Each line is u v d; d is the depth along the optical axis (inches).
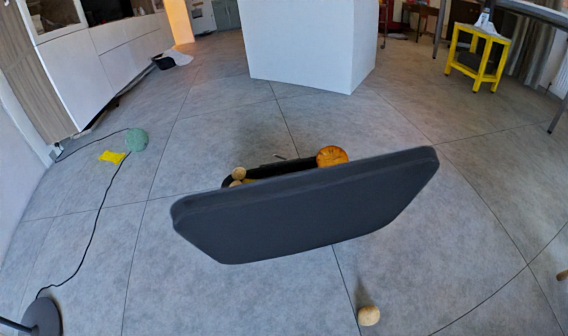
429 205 22.65
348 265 19.44
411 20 90.59
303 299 17.66
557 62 35.18
